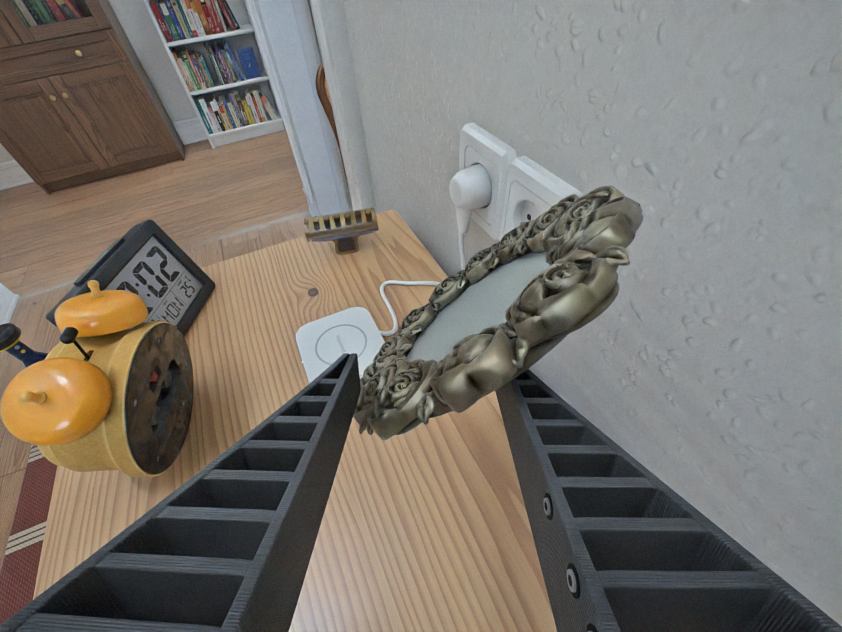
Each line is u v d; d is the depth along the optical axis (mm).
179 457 298
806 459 161
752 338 165
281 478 60
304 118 1466
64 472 295
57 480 291
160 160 2681
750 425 180
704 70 144
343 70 538
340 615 225
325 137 1564
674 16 146
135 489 283
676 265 187
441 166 394
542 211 253
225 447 302
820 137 120
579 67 196
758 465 183
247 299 417
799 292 142
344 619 223
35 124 2216
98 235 2115
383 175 601
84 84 2193
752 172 142
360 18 450
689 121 156
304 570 61
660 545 51
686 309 190
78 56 2100
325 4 476
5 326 1218
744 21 127
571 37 194
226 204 2249
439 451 289
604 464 66
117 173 2621
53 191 2530
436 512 260
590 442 71
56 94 2165
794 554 181
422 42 336
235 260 466
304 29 1278
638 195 192
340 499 270
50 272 1910
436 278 421
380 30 409
